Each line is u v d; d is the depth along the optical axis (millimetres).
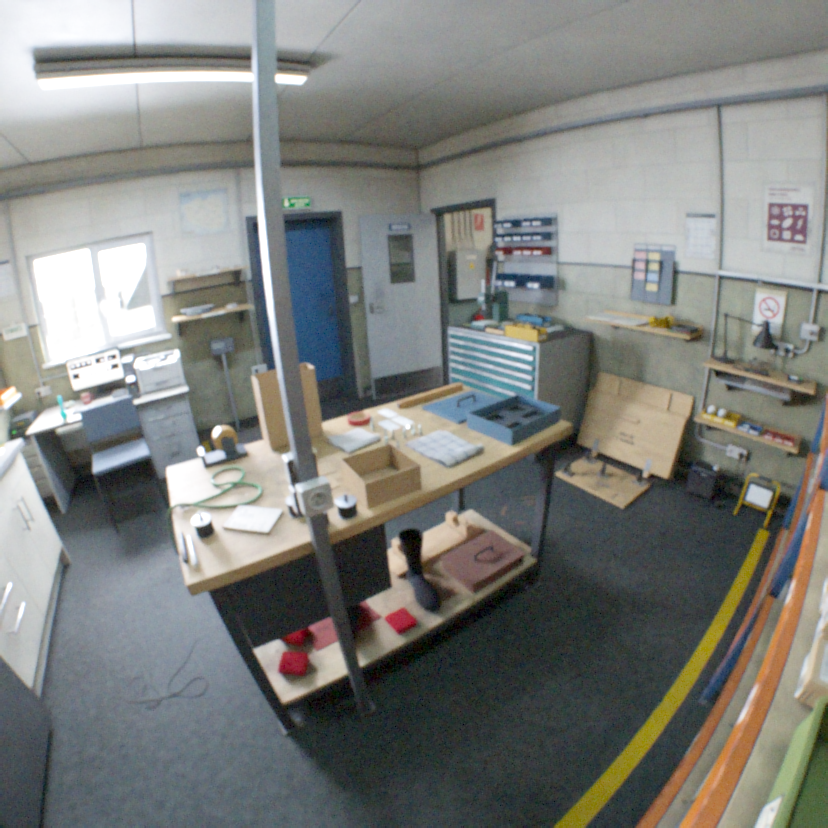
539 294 3421
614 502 2430
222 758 1037
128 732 1058
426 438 1503
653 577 1780
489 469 1314
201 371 3574
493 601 1804
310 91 2323
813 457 1536
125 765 931
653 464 2626
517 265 3535
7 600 1114
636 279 2601
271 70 594
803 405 1800
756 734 309
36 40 980
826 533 596
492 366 3117
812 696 311
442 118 3146
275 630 1048
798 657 382
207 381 3633
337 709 1285
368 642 1406
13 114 1425
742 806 242
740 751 298
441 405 1798
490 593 1643
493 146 3285
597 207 2707
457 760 1068
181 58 1490
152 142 2609
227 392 3779
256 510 1098
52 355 2751
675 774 522
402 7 1398
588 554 2033
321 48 1735
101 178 2498
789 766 244
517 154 3145
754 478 2154
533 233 3154
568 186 2852
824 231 1465
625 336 2836
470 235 4987
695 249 2183
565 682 1322
